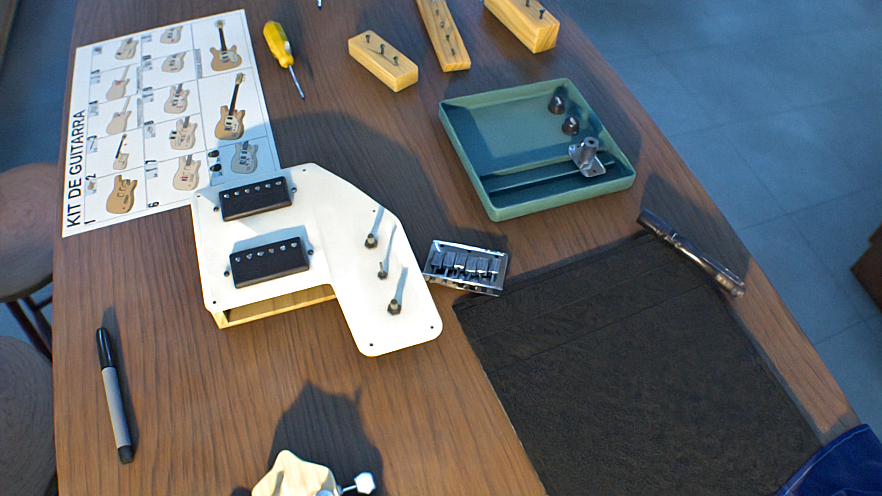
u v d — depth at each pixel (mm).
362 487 464
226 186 603
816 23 2509
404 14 845
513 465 492
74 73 746
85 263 577
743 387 537
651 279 602
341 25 823
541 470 486
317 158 675
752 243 1735
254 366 528
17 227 956
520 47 814
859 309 1618
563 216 647
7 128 1846
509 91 732
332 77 757
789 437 509
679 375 542
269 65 766
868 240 1612
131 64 759
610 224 645
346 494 470
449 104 715
